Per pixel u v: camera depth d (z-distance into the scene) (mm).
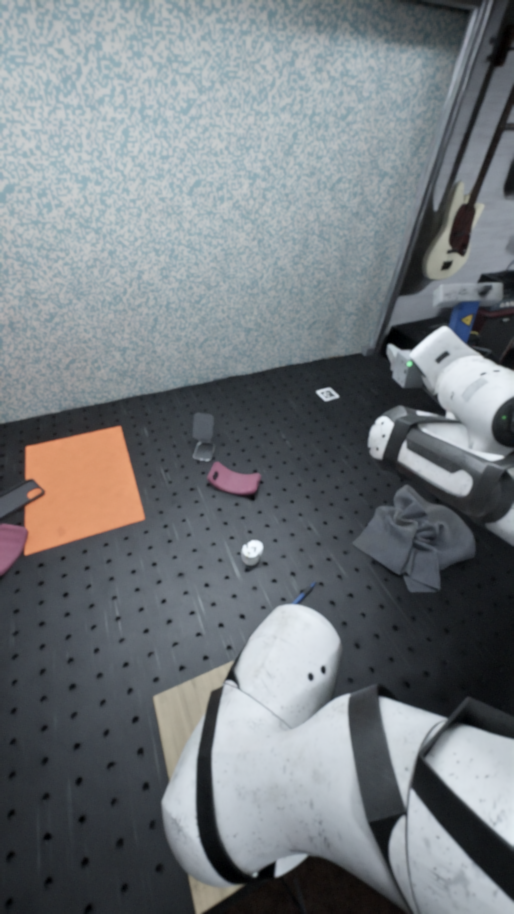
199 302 1200
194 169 946
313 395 1398
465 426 492
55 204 888
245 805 282
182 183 957
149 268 1070
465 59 972
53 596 812
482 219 2224
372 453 529
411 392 1438
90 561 875
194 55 801
